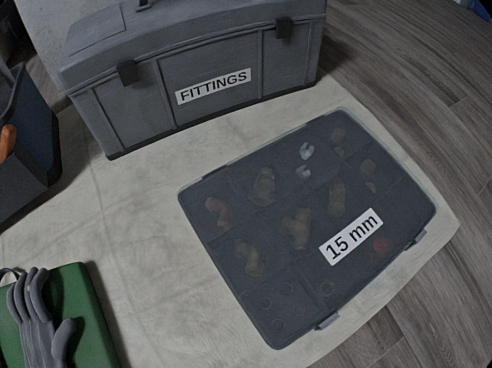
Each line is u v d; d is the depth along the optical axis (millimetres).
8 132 281
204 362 296
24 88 368
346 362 285
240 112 513
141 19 331
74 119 544
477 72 650
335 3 847
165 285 354
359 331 306
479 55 745
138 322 325
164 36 326
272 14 363
